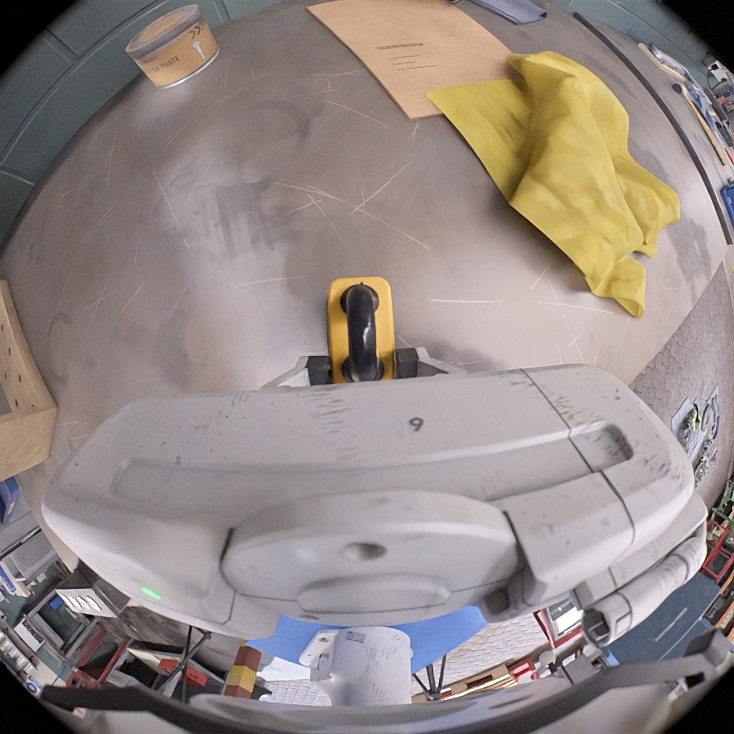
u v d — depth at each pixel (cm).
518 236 20.1
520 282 20.5
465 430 6.8
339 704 18.8
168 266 19.3
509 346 21.1
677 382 120.7
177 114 17.2
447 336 20.8
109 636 136.2
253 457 6.3
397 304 20.4
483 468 5.9
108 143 16.7
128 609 126.7
